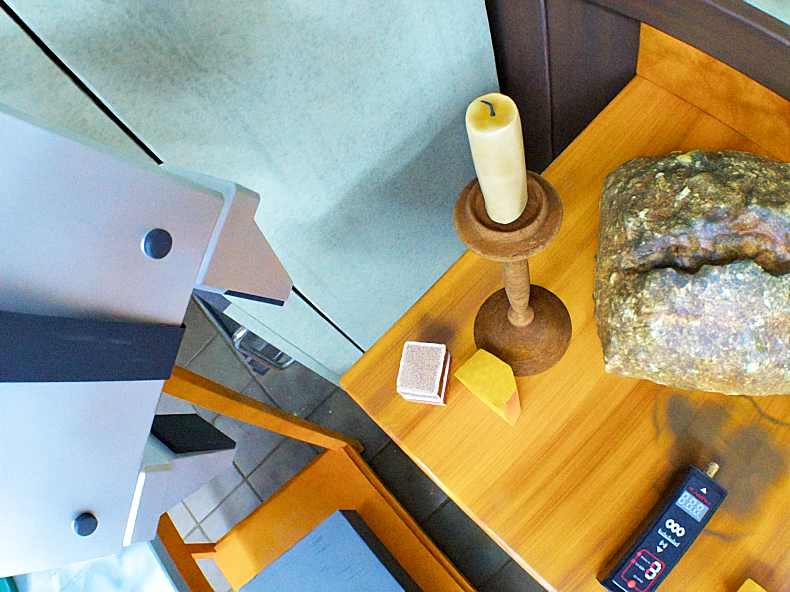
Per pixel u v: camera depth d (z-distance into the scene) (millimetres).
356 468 1071
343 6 325
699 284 209
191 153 322
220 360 1447
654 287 224
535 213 178
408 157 487
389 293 630
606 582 214
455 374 287
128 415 101
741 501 229
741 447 240
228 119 325
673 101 338
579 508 256
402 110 438
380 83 399
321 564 910
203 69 288
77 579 302
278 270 147
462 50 438
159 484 123
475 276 328
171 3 245
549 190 184
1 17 183
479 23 428
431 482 1160
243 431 1341
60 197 75
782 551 209
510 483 273
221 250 119
